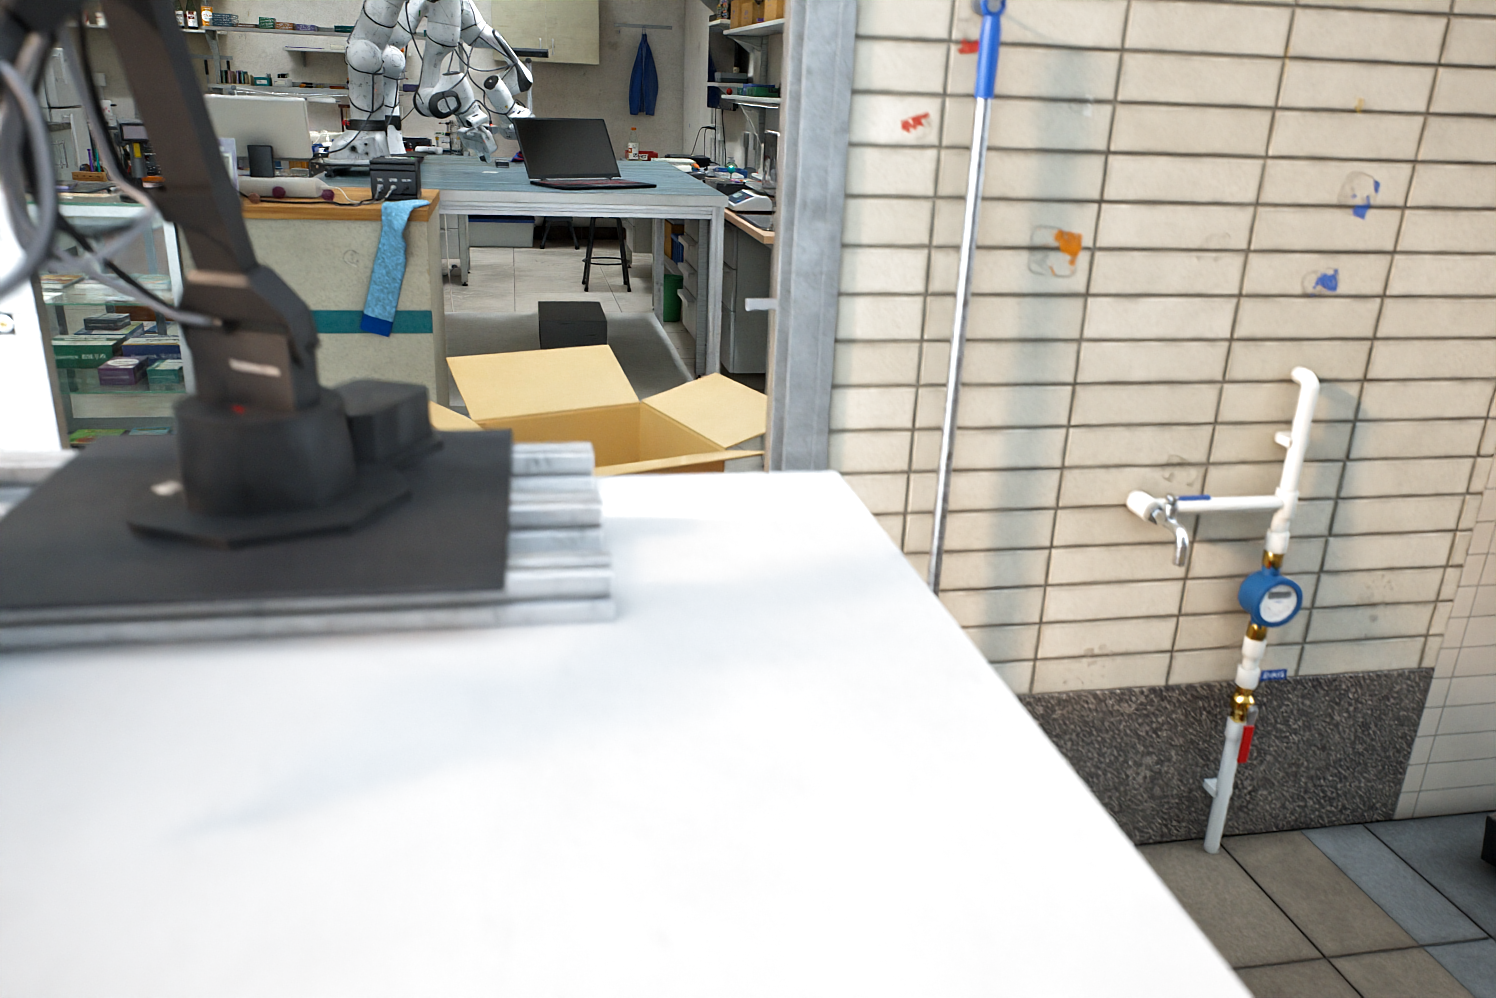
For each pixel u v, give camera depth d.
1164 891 0.576
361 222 2.875
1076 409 1.702
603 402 2.922
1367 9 1.578
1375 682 2.004
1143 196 1.606
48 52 0.745
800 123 1.554
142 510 0.861
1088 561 1.801
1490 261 1.753
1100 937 0.543
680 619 0.846
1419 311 1.759
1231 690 1.948
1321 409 1.787
